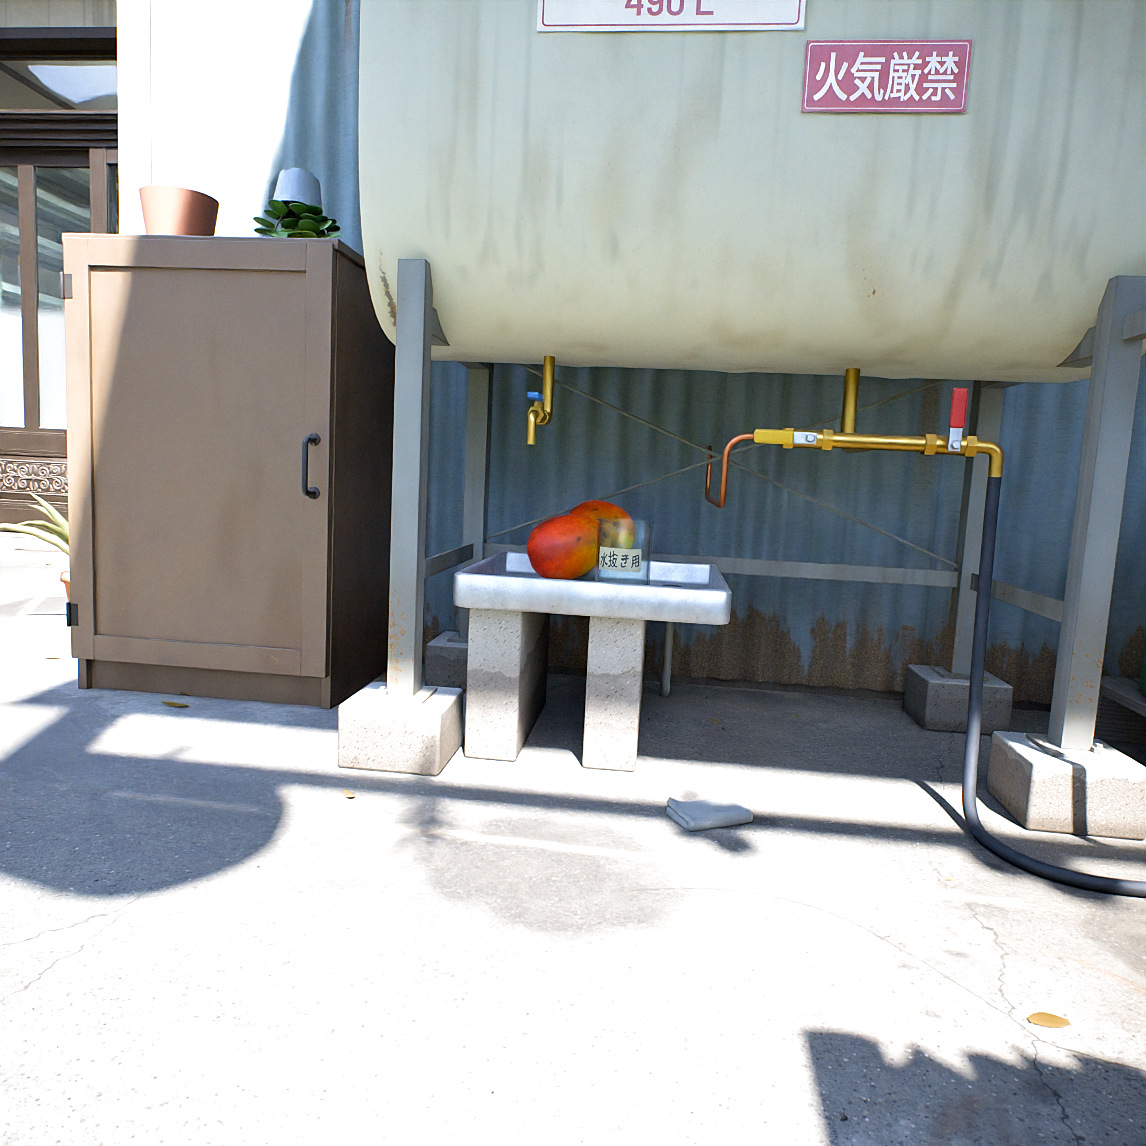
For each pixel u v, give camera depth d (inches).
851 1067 24.51
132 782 42.86
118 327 55.32
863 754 53.22
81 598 57.42
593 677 47.45
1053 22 39.51
